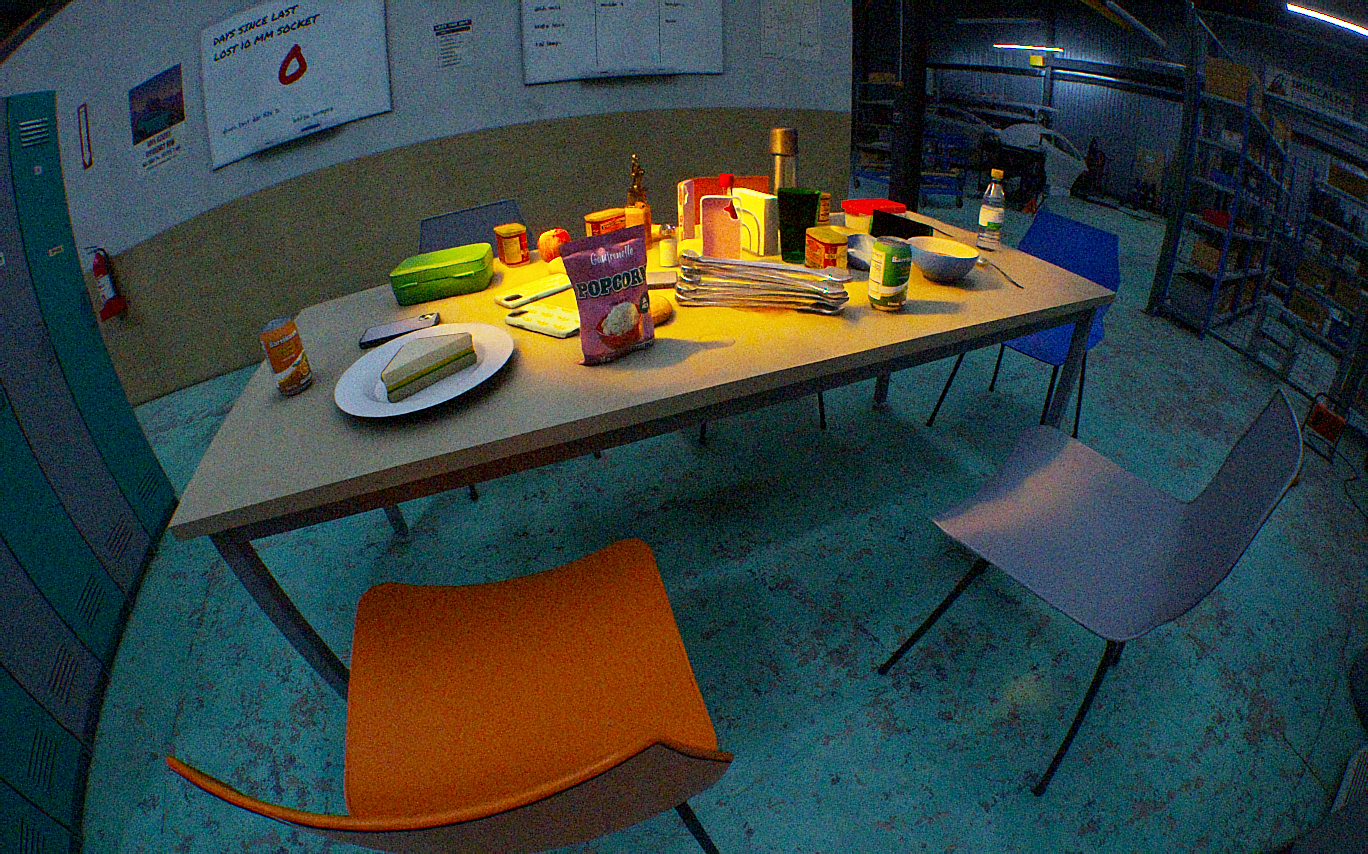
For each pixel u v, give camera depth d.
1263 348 2.171
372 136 2.249
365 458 0.510
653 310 0.767
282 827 0.584
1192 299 2.656
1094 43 8.977
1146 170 9.136
